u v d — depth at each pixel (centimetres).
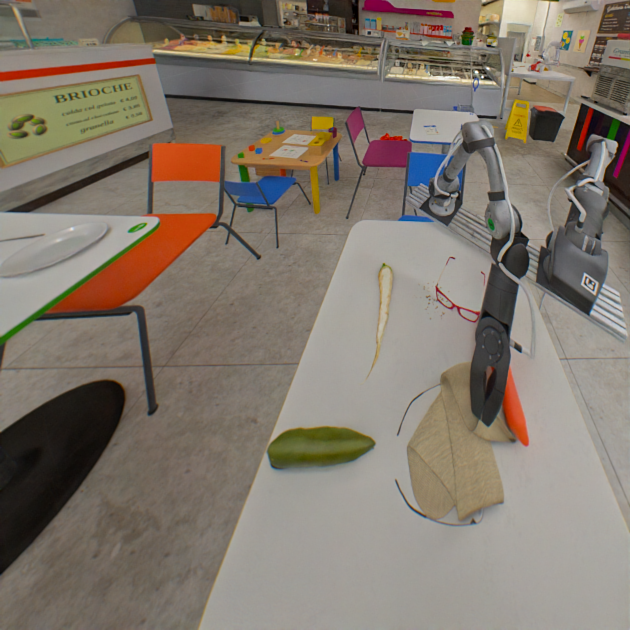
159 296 107.9
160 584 54.0
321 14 596.0
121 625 50.1
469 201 188.6
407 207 176.1
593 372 96.0
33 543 56.9
